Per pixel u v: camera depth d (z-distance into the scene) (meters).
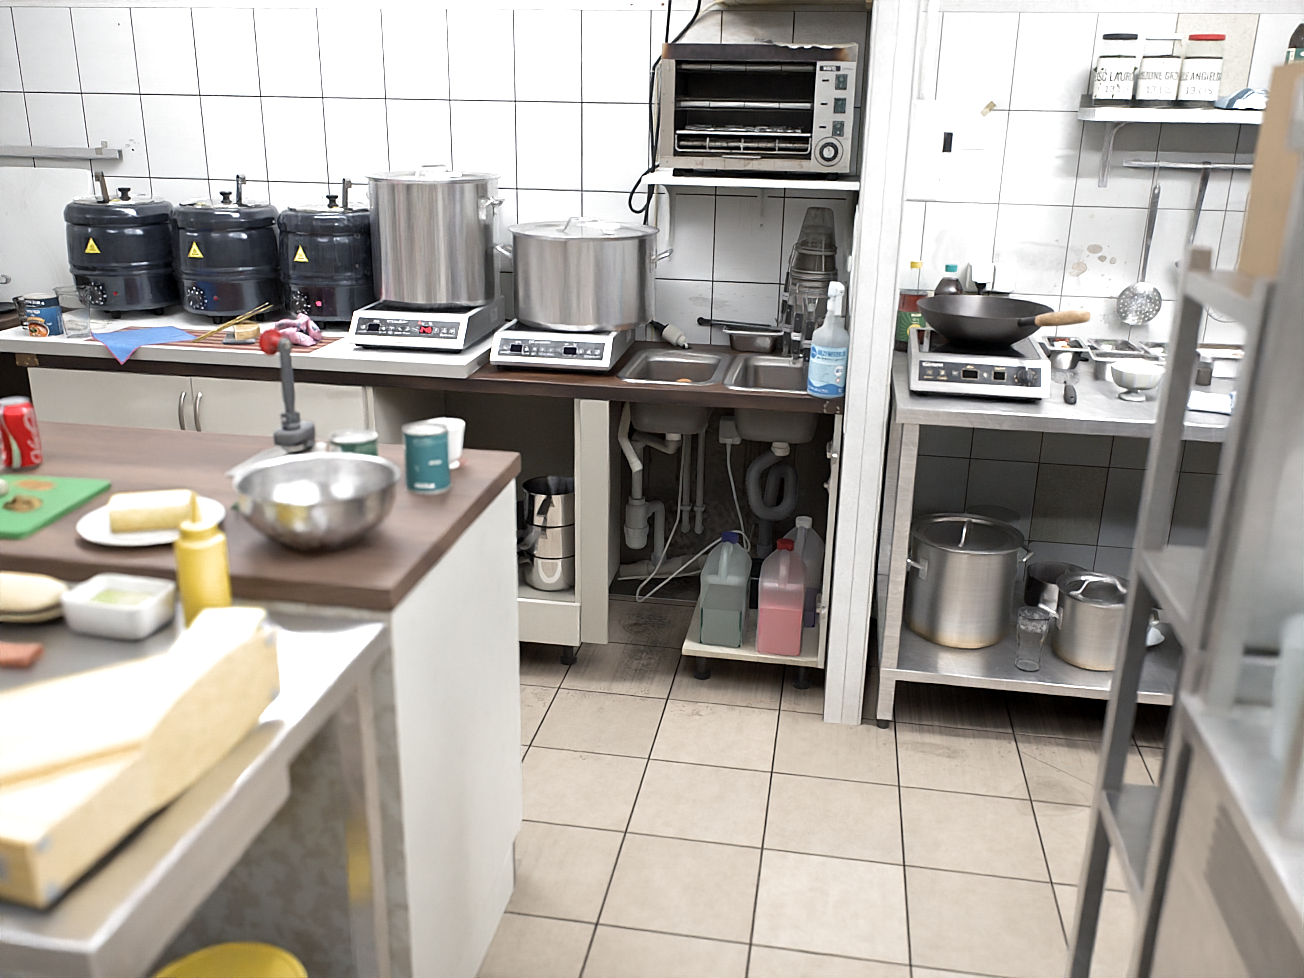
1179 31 3.005
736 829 2.587
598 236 3.102
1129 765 2.865
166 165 3.594
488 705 2.098
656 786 2.743
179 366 3.137
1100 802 1.771
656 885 2.398
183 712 1.157
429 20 3.320
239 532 1.760
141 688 1.146
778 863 2.474
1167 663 3.004
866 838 2.563
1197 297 1.466
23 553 1.666
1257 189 1.455
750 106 3.001
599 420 2.979
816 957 2.204
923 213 3.255
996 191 3.204
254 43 3.428
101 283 3.398
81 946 0.962
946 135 2.648
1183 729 1.364
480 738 2.062
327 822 1.718
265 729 1.293
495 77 3.339
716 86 3.205
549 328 3.095
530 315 3.115
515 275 3.149
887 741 2.954
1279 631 1.301
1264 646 1.359
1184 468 3.354
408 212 3.065
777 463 3.560
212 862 1.262
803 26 3.155
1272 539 1.270
